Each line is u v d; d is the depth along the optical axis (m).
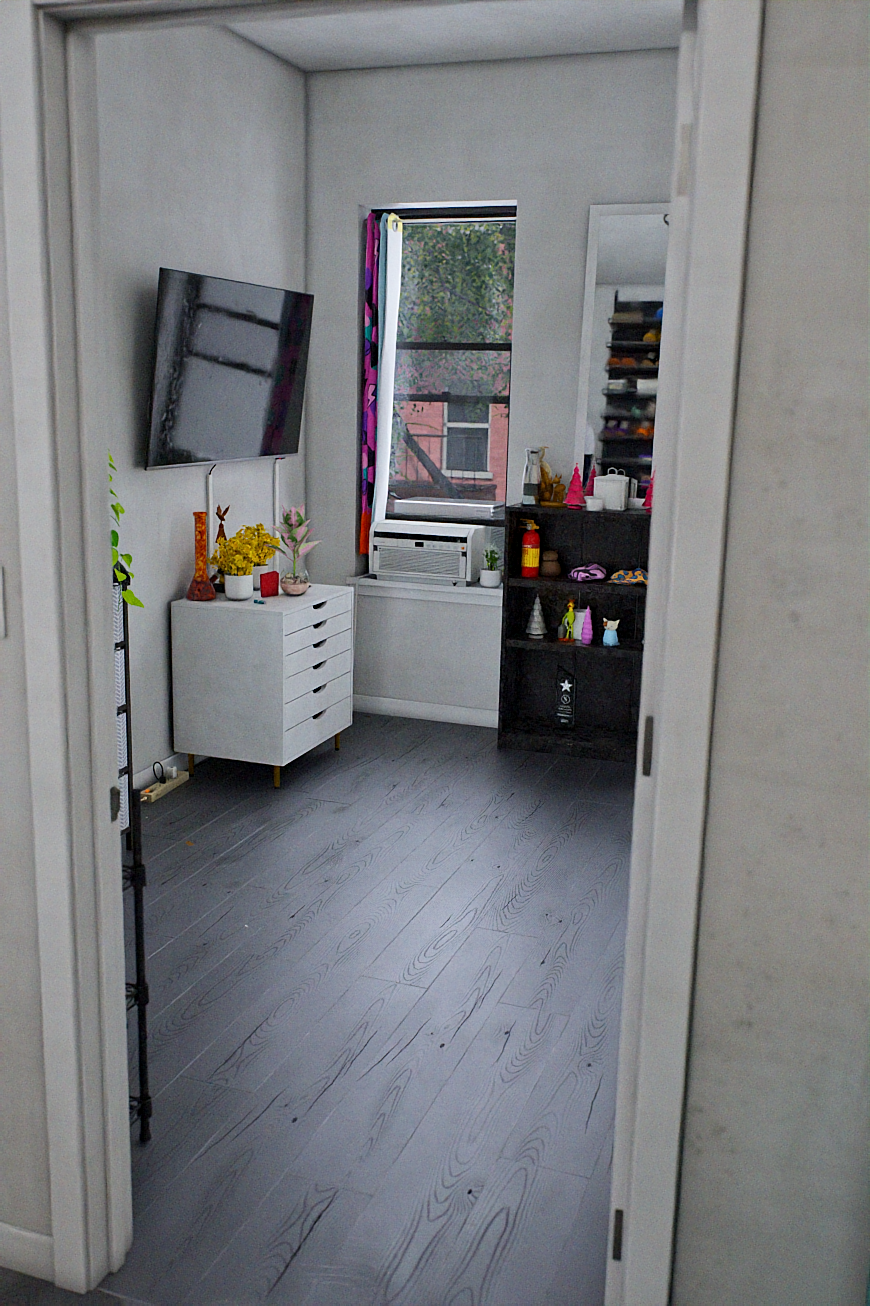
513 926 3.628
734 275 1.459
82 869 1.995
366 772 5.039
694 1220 1.725
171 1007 3.112
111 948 2.074
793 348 1.467
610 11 4.484
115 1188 2.156
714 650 1.552
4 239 1.804
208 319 4.648
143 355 4.481
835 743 1.537
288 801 4.667
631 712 5.451
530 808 4.653
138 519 4.548
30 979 2.054
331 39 4.934
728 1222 1.708
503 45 4.961
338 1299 2.132
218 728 4.798
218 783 4.856
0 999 2.085
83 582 1.926
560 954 3.455
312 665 4.901
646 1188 1.723
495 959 3.416
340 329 5.644
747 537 1.526
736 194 1.442
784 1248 1.687
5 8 1.716
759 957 1.622
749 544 1.527
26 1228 2.164
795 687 1.541
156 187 4.461
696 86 1.495
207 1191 2.408
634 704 5.439
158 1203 2.370
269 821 4.449
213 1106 2.691
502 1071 2.856
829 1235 1.662
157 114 4.425
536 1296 2.150
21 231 1.774
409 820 4.493
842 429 1.466
